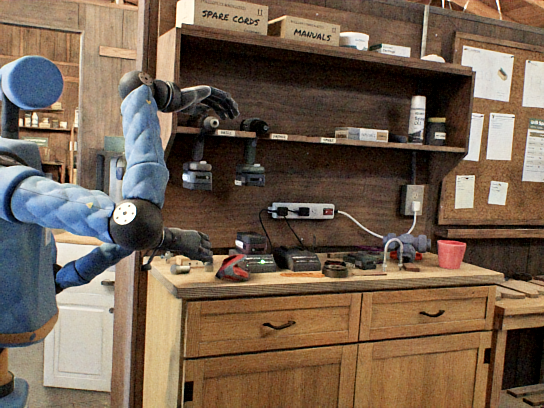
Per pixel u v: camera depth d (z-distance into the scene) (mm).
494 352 2329
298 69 2241
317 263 2030
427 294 2053
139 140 1059
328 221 2377
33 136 8449
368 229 2463
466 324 2147
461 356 2164
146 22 2002
